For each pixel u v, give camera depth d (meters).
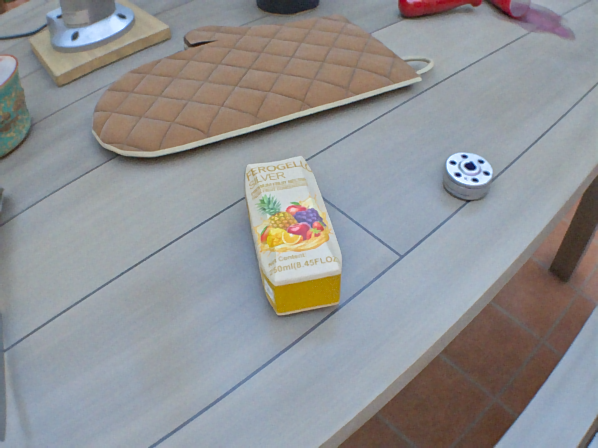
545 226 0.372
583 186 0.413
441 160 0.420
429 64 0.499
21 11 0.698
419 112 0.465
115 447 0.262
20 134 0.441
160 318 0.322
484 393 1.058
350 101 0.457
